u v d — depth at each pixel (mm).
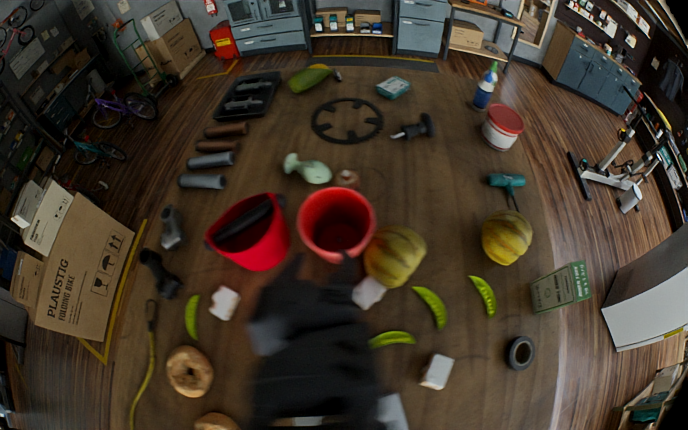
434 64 2160
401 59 2236
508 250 306
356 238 416
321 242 419
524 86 1943
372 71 679
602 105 1739
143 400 295
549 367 249
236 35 2367
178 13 2278
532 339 285
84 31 2190
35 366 893
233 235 350
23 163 1786
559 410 613
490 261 369
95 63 2926
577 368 705
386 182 473
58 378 899
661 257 381
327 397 83
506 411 235
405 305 358
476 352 301
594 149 1439
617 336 624
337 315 119
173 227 424
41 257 796
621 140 805
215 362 339
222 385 318
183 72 2670
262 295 144
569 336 830
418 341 327
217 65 2690
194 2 2255
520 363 266
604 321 769
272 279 170
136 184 1795
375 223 434
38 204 734
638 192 853
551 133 1577
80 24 2018
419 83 631
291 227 449
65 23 1832
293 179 502
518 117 438
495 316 322
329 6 2327
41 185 824
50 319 716
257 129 596
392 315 353
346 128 559
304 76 607
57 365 964
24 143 1868
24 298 565
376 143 526
